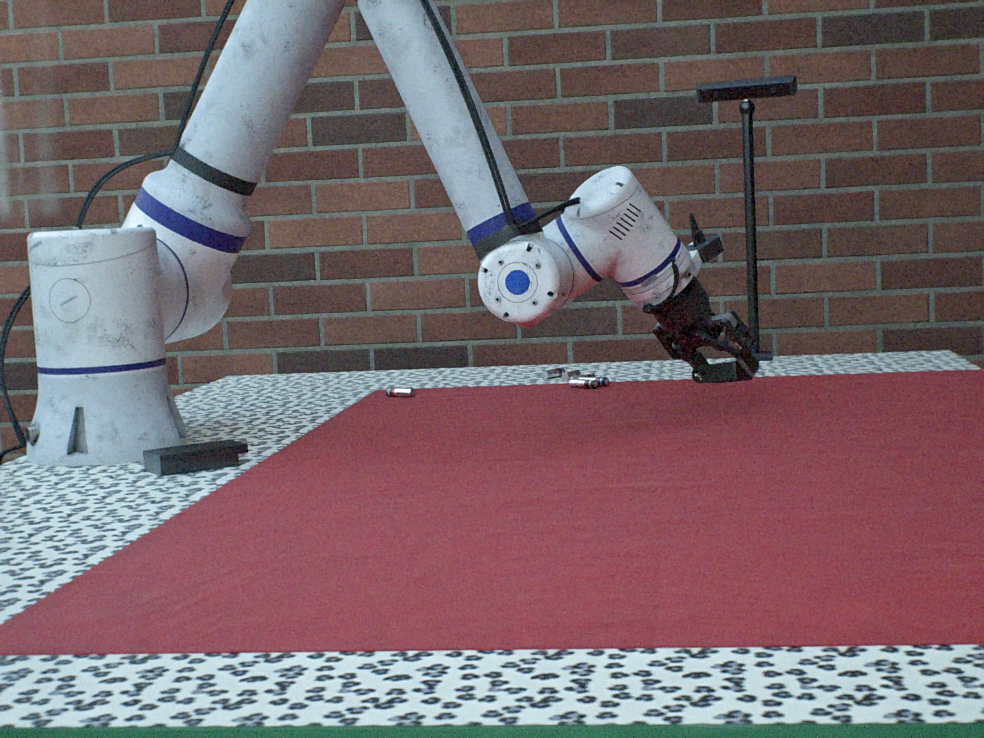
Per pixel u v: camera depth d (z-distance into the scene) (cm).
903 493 143.2
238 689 93.8
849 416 193.2
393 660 98.3
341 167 340.4
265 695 92.4
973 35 321.7
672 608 107.1
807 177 328.9
